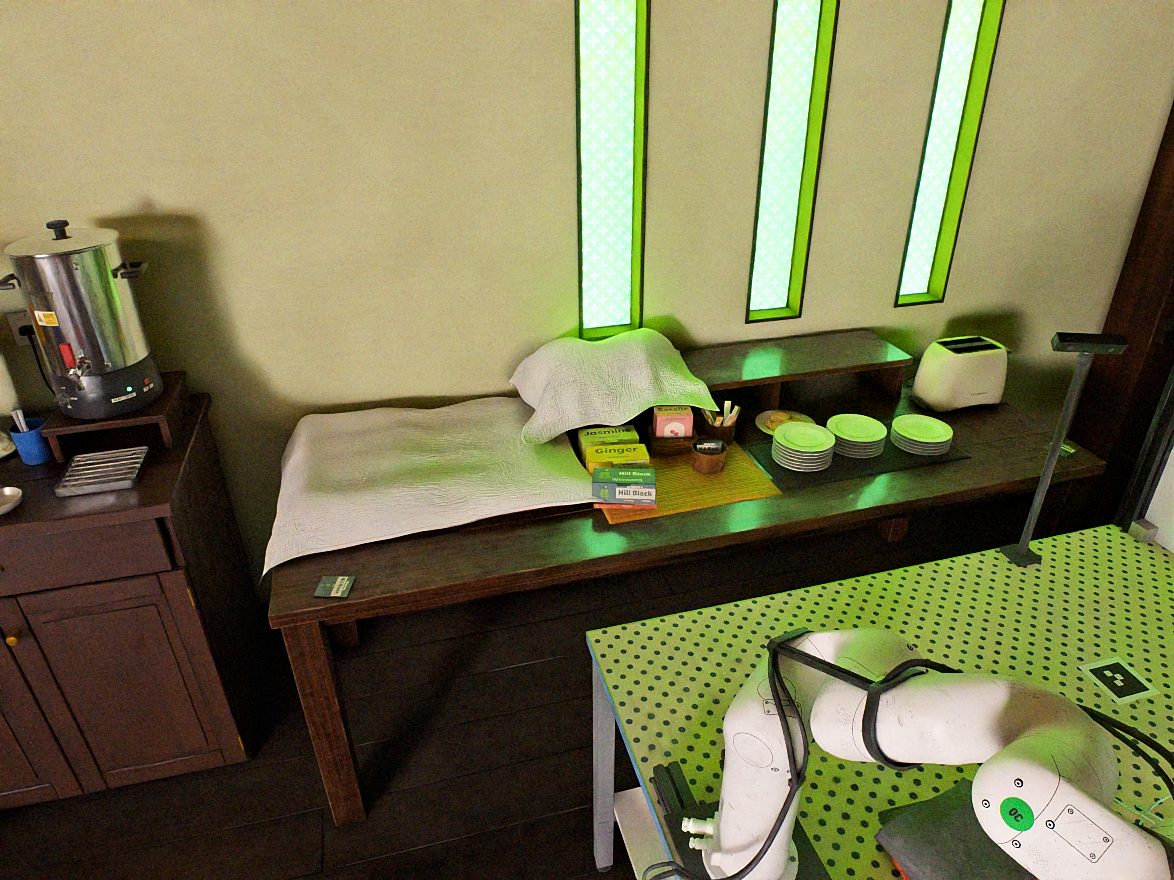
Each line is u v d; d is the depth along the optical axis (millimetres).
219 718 1864
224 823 1872
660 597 2610
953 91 2300
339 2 1710
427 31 1786
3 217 1720
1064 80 2300
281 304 1984
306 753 2057
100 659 1700
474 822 1877
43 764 1786
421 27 1778
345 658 2367
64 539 1546
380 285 2032
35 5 1559
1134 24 2275
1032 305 2679
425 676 2300
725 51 1992
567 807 1912
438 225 2001
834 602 1518
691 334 2358
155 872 1758
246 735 1960
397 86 1823
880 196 2314
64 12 1579
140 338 1690
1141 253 2627
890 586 1558
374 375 2143
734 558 2788
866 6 2035
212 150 1778
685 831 1016
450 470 1850
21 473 1658
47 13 1571
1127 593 1527
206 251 1876
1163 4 2270
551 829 1860
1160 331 2623
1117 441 2842
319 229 1925
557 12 1842
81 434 1807
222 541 2013
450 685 2269
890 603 1513
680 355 2280
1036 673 1344
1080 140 2416
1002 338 2712
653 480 1807
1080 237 2598
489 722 2148
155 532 1594
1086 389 2926
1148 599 1509
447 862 1787
